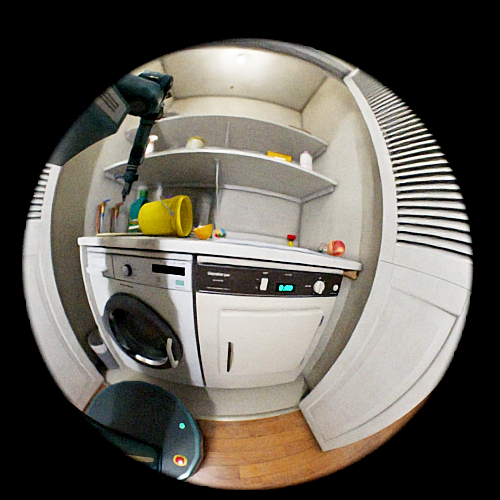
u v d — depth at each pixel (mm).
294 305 474
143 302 402
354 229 500
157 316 395
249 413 421
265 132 610
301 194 906
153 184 811
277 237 1080
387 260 245
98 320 355
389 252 238
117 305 333
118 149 387
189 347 461
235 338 432
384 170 197
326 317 520
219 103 671
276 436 265
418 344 90
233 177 782
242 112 742
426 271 114
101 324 372
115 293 369
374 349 227
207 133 631
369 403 133
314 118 607
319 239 801
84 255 290
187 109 640
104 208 448
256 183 853
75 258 312
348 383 260
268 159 518
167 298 404
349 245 538
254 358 471
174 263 377
